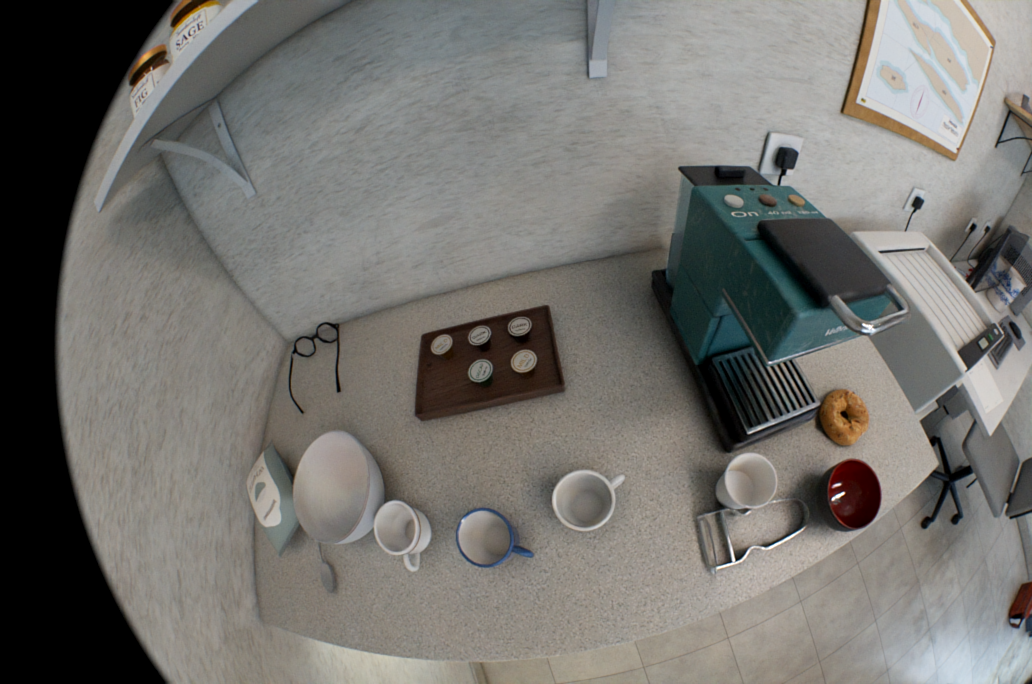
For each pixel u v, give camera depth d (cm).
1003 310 81.7
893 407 40.9
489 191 42.7
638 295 53.9
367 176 33.1
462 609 26.3
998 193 67.2
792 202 30.2
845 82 35.9
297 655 18.0
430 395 42.1
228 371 28.9
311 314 46.0
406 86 26.0
